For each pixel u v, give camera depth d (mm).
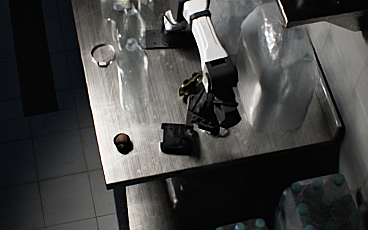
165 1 2337
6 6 3313
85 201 2833
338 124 2031
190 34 2259
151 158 2047
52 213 2802
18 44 3206
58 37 3232
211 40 1758
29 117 3017
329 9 1603
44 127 2995
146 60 2217
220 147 2072
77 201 2832
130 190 2625
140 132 2088
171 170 2030
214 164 2050
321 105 2135
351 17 1729
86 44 2240
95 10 2309
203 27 1770
